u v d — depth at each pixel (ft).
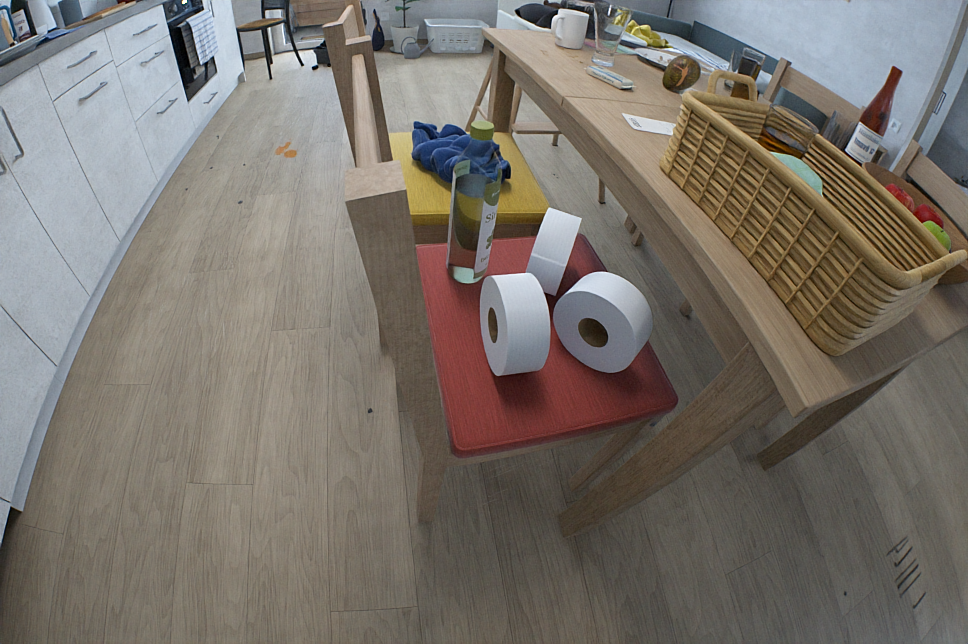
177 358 3.772
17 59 2.534
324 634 2.199
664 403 1.785
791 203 0.922
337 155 6.529
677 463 1.447
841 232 0.748
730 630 1.929
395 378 3.670
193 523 2.684
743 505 2.621
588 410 1.780
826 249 0.808
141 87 4.853
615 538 2.609
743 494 2.689
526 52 2.764
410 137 3.646
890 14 3.676
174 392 3.502
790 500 2.553
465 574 2.511
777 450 2.663
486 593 2.408
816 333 0.873
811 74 6.467
